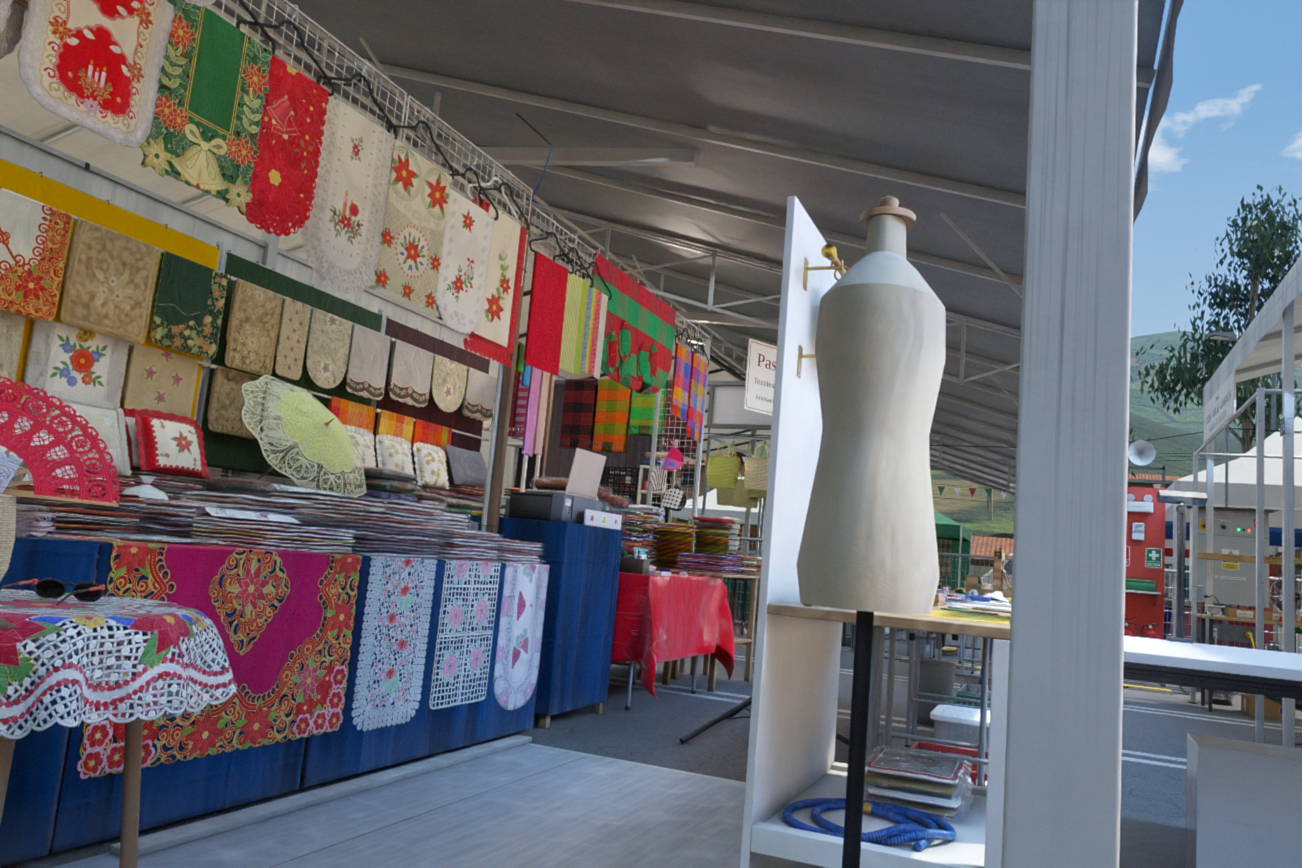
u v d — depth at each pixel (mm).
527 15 4110
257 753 2778
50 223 4465
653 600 5074
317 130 3368
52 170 4816
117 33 2601
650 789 3395
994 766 1693
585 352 5376
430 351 7351
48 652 1488
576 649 4607
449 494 7162
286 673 2869
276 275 5891
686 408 6861
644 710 5142
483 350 4398
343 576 3087
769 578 1908
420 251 3934
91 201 4759
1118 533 714
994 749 1697
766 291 8110
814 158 4454
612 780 3480
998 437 11689
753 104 4136
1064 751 706
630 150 5159
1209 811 1956
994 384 8473
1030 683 722
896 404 1453
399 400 6865
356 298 6915
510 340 4604
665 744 4254
